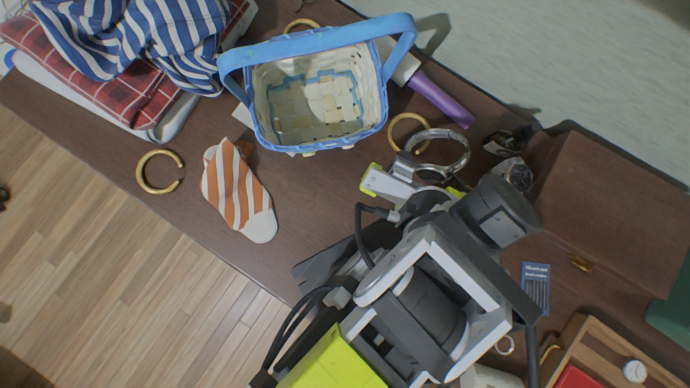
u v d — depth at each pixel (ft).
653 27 1.108
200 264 4.381
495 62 1.669
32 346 4.202
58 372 4.167
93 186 4.493
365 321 0.722
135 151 1.715
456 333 0.691
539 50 1.453
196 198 1.688
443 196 1.136
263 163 1.719
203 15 1.381
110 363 4.193
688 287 1.536
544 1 1.250
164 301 4.308
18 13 2.170
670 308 1.547
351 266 1.191
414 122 1.765
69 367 4.178
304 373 0.694
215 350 4.239
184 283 4.344
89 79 1.512
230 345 4.252
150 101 1.556
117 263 4.362
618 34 1.195
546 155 1.565
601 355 1.595
